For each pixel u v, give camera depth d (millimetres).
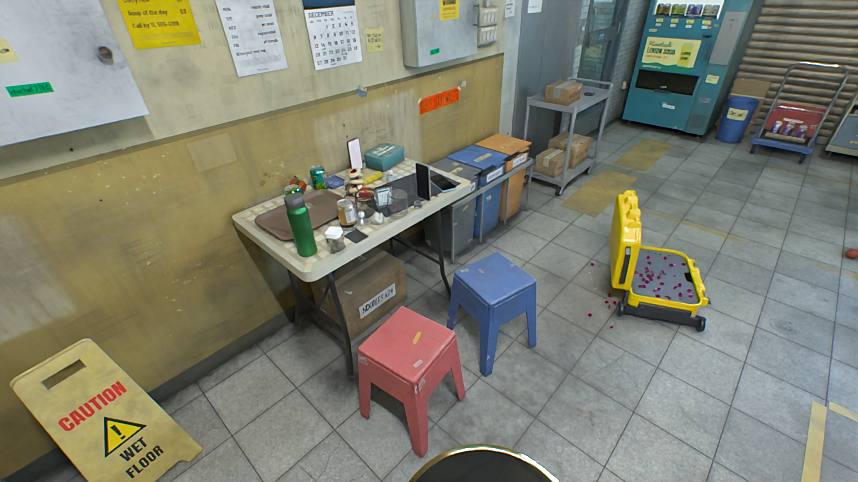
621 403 1694
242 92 1524
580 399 1714
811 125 3699
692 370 1823
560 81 3055
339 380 1821
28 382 1152
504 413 1668
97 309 1431
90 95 1092
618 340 1979
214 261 1692
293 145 1765
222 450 1565
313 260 1384
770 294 2227
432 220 2516
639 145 4102
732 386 1749
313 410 1699
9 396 1333
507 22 2567
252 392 1779
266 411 1700
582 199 3182
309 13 1597
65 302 1351
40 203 1210
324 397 1750
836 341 1943
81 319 1405
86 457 1271
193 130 1447
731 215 2932
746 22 3553
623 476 1452
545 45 3112
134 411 1370
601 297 2238
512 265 1813
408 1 1855
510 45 2683
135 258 1461
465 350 1948
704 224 2839
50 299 1317
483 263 1830
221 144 1537
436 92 2319
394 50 1983
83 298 1386
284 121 1693
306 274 1337
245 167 1641
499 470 1054
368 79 1932
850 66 3661
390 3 1865
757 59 4072
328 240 1486
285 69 1613
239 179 1641
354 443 1576
